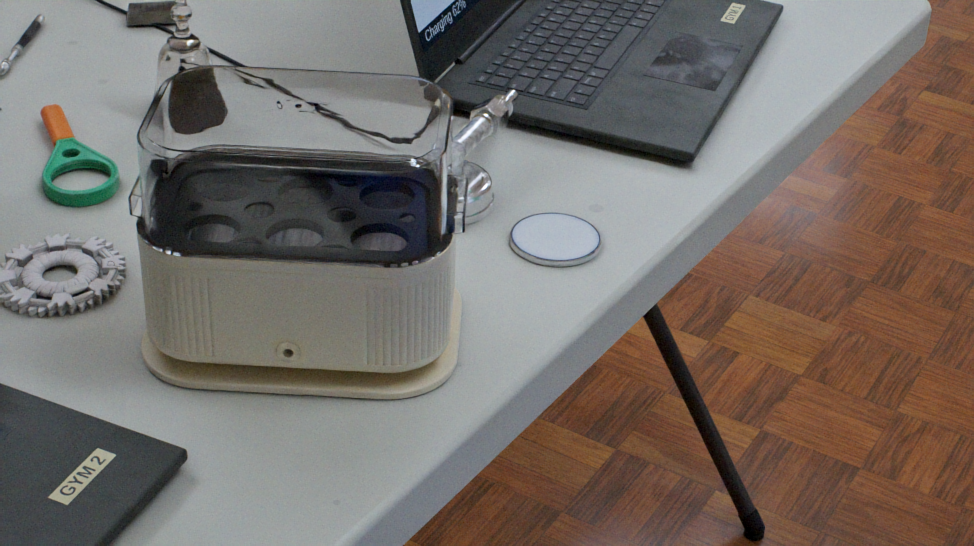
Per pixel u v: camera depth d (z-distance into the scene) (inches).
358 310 37.47
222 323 37.56
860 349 92.13
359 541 34.85
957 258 101.90
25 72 52.14
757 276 97.91
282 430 37.46
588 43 56.16
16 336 39.58
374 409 38.47
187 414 37.62
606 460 81.57
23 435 35.41
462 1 54.15
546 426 83.53
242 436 37.12
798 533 78.00
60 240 42.94
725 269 98.28
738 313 94.23
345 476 36.27
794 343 92.07
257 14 57.51
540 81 53.12
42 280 41.30
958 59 129.12
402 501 36.09
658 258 45.65
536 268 44.49
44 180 45.33
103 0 57.59
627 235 46.43
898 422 86.43
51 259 42.17
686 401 75.29
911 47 62.90
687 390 74.98
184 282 36.87
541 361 40.84
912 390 89.09
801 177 109.28
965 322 95.54
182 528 34.24
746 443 83.76
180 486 35.41
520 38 55.93
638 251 45.73
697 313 93.85
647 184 49.12
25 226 44.02
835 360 90.96
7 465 34.48
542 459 81.19
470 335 41.47
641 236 46.46
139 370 38.89
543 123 50.98
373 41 56.29
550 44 55.71
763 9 60.30
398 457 37.02
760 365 89.91
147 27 55.86
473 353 40.80
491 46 55.29
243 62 54.02
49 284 41.09
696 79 54.41
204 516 34.64
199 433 37.06
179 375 38.47
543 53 55.02
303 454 36.78
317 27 56.93
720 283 96.86
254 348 38.02
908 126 117.60
